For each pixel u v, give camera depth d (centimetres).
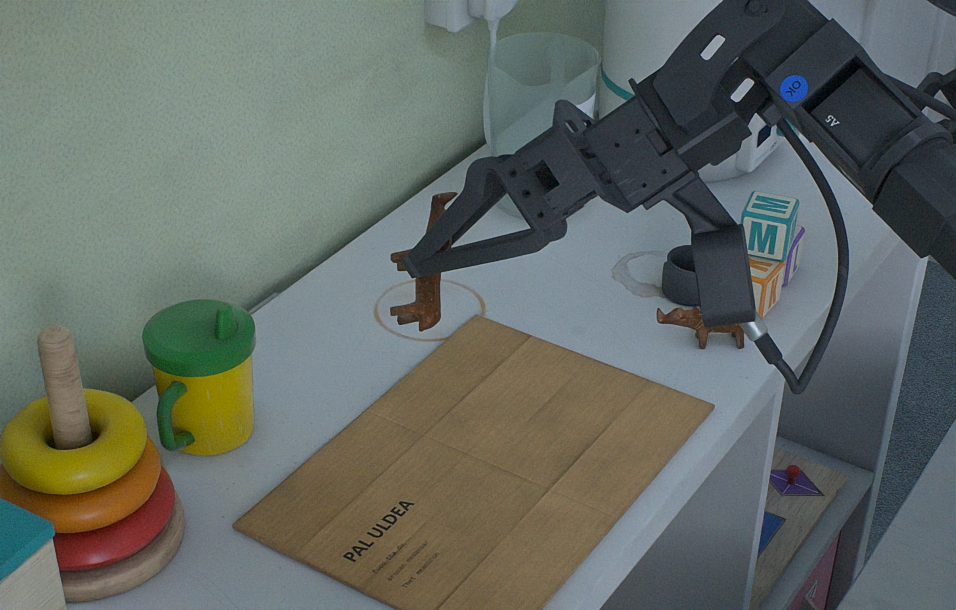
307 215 128.8
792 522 154.7
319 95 124.7
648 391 113.7
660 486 105.6
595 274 127.5
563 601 96.5
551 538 100.6
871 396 158.3
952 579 117.4
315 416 111.8
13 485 95.2
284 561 99.4
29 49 96.6
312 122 125.1
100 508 94.1
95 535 95.3
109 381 113.9
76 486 92.8
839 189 139.3
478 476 105.7
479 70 145.3
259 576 98.2
